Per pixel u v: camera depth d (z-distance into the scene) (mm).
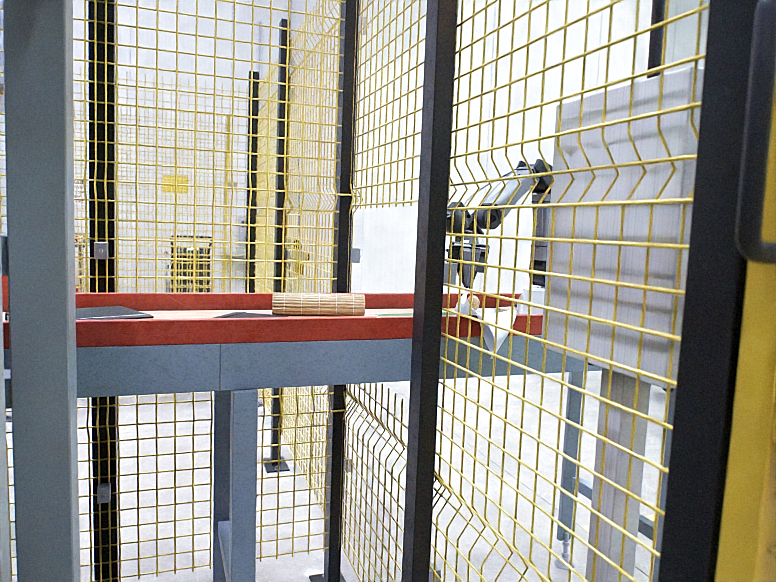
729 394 561
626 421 1038
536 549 2269
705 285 581
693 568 592
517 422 3797
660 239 897
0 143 6727
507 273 5723
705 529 579
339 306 1597
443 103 1178
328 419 1863
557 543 2320
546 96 5661
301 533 2319
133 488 2641
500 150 5555
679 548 608
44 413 921
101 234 1598
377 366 1333
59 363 921
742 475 542
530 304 933
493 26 5396
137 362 1159
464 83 5359
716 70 568
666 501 625
